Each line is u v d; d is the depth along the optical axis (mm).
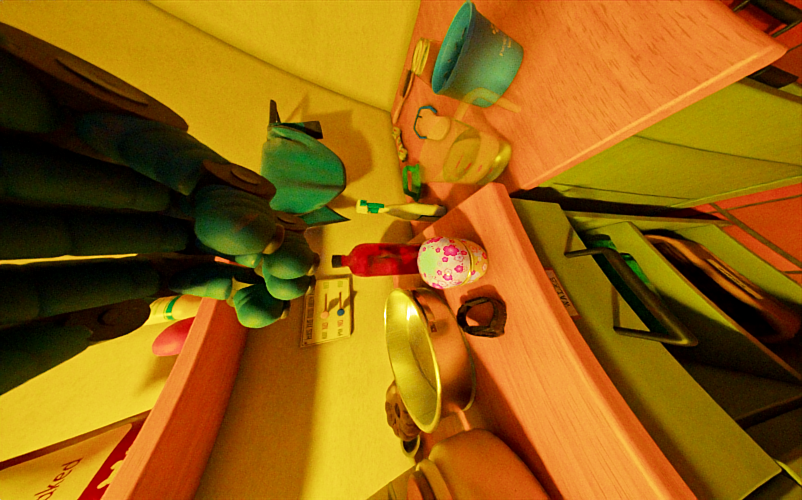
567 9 297
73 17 615
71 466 286
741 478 196
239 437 390
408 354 448
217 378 345
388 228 706
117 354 385
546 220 285
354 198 705
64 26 598
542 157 295
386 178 812
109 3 667
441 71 370
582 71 268
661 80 217
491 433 236
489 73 331
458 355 270
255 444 394
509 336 221
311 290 66
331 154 597
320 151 580
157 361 392
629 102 230
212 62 717
